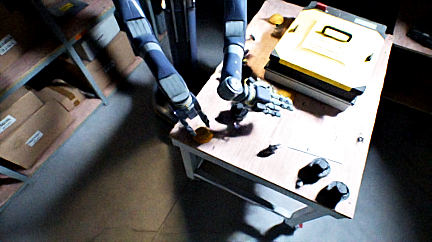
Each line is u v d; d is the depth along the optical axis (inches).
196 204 64.34
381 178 70.38
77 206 62.74
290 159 37.69
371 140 76.51
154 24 81.75
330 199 34.27
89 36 63.38
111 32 70.66
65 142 68.92
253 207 64.64
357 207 65.92
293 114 41.89
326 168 34.22
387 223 64.21
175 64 63.23
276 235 61.49
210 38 96.35
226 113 41.36
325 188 35.14
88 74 65.23
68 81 82.59
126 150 71.04
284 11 56.09
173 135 38.82
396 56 76.00
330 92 40.66
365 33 44.01
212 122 40.35
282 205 65.25
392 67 73.52
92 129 73.94
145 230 60.66
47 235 59.12
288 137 39.60
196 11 104.38
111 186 65.67
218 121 40.50
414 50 52.79
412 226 64.14
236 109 39.67
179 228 61.25
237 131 39.72
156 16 82.83
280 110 42.19
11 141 55.51
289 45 41.51
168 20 51.13
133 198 64.37
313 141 39.40
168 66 29.80
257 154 37.85
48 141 65.41
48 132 64.15
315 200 34.71
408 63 74.51
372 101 44.11
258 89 32.64
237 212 63.82
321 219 63.93
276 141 39.13
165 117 69.30
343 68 39.04
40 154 64.75
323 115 42.08
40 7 46.69
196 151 39.72
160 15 84.38
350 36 40.50
